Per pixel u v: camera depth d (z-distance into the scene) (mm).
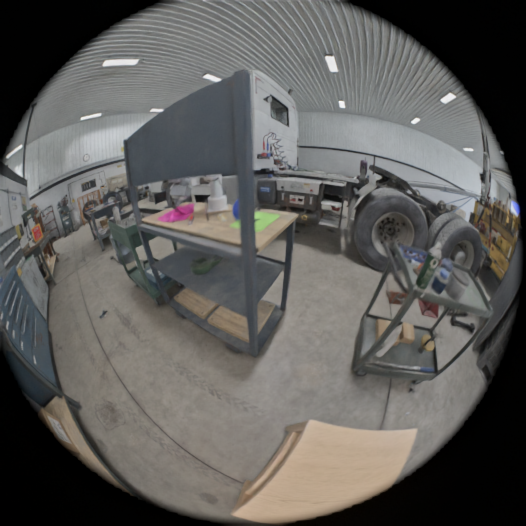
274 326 1215
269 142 2418
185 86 4570
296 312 1426
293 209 2356
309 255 2260
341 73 3163
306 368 963
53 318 977
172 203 3242
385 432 192
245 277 665
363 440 204
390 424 402
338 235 2830
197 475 271
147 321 1308
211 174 542
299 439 278
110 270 2026
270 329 1193
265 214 965
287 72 3990
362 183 2097
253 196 518
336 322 1282
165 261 1254
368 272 1850
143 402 661
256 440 543
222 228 800
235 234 732
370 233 1729
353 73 2859
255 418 678
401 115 4560
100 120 4026
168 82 3778
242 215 536
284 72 3992
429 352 607
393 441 137
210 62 3024
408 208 1315
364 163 2046
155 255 2388
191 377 909
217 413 699
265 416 687
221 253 673
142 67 2038
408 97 2519
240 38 1805
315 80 4327
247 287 687
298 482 122
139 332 1187
